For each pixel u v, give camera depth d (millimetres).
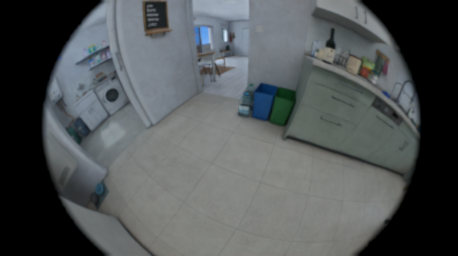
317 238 343
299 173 842
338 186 655
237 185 809
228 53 5727
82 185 336
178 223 540
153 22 630
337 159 880
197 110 1578
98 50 798
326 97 635
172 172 879
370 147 579
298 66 1003
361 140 626
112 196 553
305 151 1013
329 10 232
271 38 900
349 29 333
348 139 718
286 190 742
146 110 1171
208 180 842
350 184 622
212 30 4081
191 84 1765
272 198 706
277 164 934
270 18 711
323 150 996
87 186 404
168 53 1102
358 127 591
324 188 684
